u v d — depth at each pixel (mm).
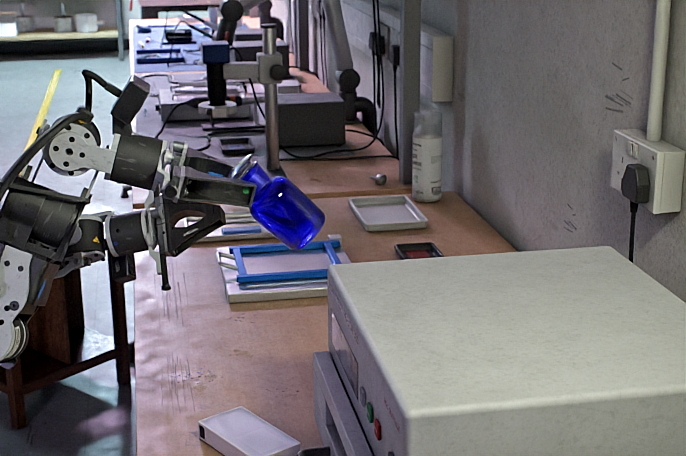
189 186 1176
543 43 1994
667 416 1056
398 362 1107
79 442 3109
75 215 1151
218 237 2237
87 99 1179
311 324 1821
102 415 3266
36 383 3209
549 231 2023
